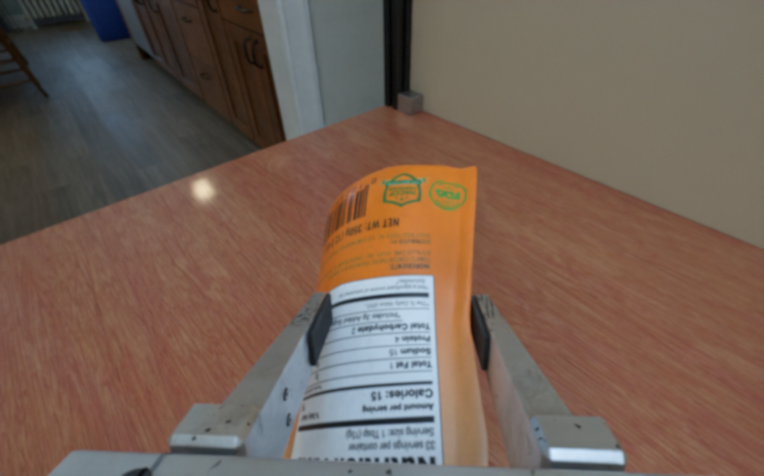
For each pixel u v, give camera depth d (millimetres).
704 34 411
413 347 146
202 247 473
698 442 296
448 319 152
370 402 140
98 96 2882
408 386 138
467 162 624
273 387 100
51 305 406
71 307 403
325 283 189
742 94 411
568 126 570
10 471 285
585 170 582
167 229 500
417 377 139
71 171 2053
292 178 592
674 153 483
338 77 1269
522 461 88
